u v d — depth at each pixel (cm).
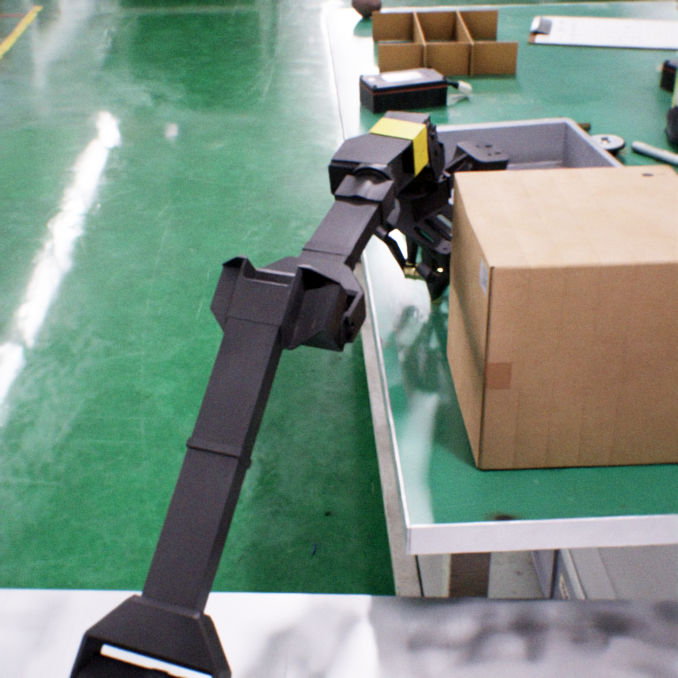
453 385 105.0
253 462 223.7
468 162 111.2
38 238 323.7
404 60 194.5
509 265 82.7
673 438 91.7
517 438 91.1
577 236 87.1
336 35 222.6
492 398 88.9
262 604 94.9
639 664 88.1
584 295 84.1
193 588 70.7
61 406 243.5
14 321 278.8
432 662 88.7
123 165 376.1
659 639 90.5
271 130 405.3
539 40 214.7
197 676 87.9
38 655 90.2
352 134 169.2
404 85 176.8
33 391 249.2
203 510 72.5
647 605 93.9
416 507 88.9
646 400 89.6
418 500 89.7
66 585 192.7
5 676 88.3
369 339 228.7
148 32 537.9
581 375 88.0
